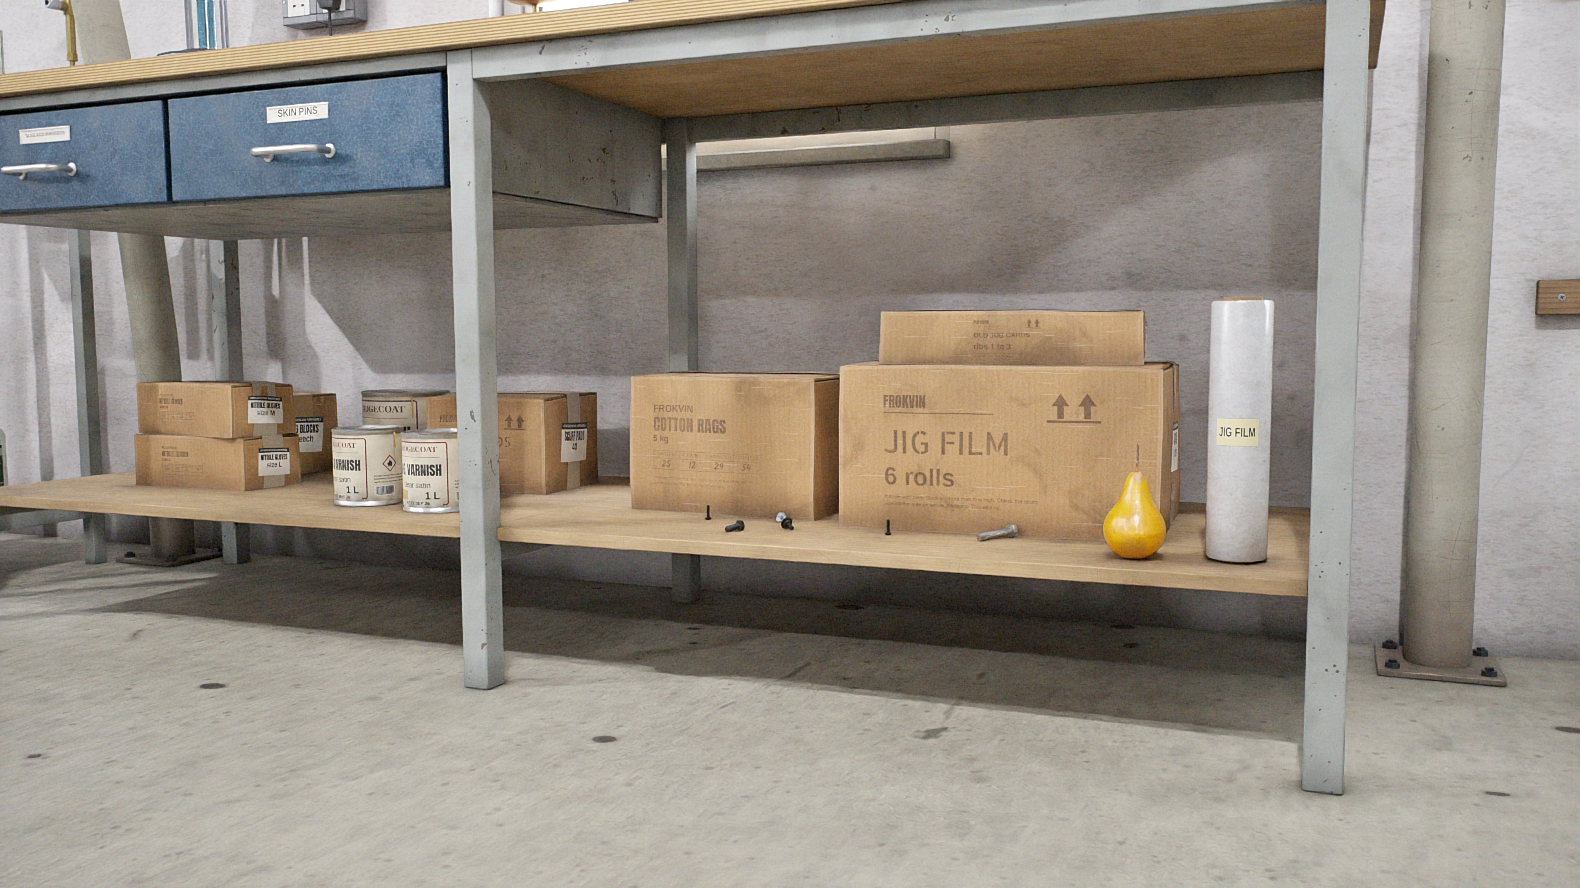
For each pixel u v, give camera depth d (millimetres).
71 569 2671
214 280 2677
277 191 1835
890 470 1720
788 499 1826
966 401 1679
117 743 1538
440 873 1165
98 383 2998
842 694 1730
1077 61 1788
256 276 2788
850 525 1751
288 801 1345
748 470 1849
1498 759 1459
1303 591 1372
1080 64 1808
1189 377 2062
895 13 1460
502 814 1306
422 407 2304
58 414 3058
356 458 1976
